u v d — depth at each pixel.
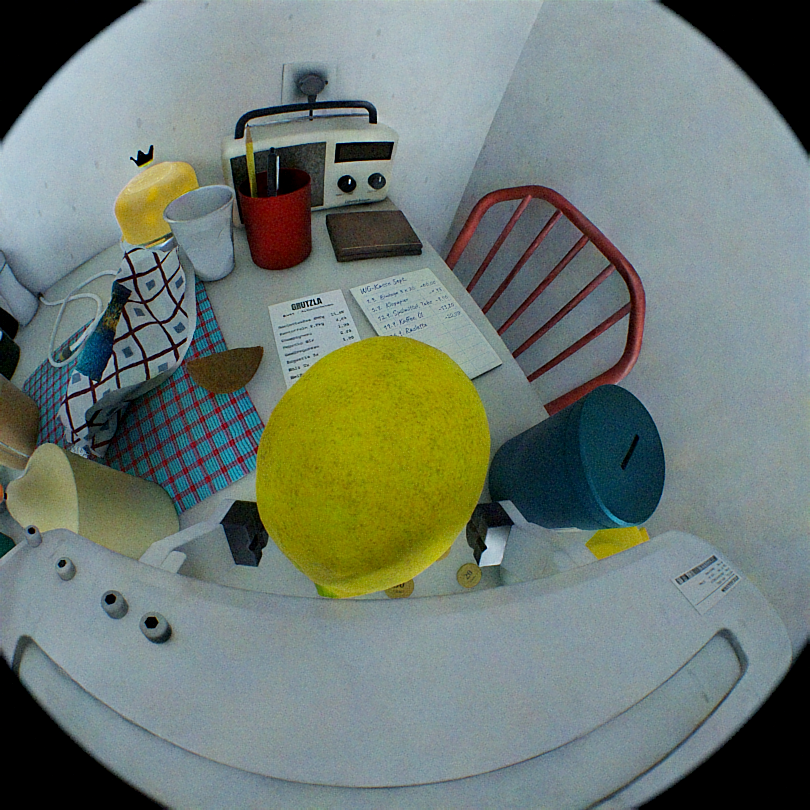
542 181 0.401
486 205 0.453
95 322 0.215
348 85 0.266
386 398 0.073
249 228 0.247
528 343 0.504
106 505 0.099
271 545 0.196
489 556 0.087
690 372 0.300
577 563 0.062
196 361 0.219
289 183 0.259
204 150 0.262
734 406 0.234
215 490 0.199
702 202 0.177
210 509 0.195
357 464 0.066
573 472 0.146
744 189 0.101
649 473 0.145
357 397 0.072
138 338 0.206
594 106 0.223
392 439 0.069
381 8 0.133
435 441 0.071
